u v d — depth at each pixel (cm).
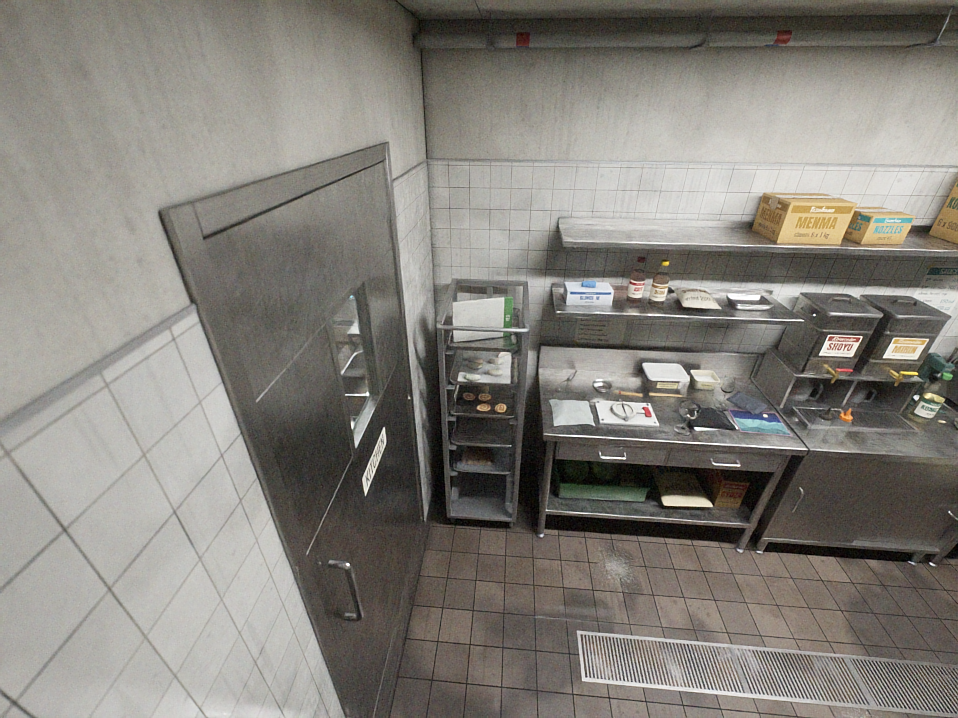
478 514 239.4
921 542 219.5
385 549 155.7
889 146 181.2
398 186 151.9
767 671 184.3
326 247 95.3
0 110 34.5
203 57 56.3
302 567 88.7
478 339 197.2
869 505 206.3
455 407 213.9
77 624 42.4
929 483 199.6
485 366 212.4
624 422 203.8
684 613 205.2
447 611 205.7
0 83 34.4
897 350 196.6
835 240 177.5
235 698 68.9
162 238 51.0
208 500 60.6
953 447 191.9
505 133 190.9
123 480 46.8
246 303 67.3
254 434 69.6
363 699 137.1
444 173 201.3
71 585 41.6
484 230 213.3
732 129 182.9
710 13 157.8
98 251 43.2
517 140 191.9
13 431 36.1
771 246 176.7
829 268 208.6
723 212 199.7
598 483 244.2
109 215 44.2
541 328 238.2
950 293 209.7
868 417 206.7
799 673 183.7
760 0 137.5
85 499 42.7
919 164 183.6
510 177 199.7
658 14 159.9
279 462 79.3
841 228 175.0
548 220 208.2
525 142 192.0
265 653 77.4
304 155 84.3
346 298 107.7
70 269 40.5
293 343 82.6
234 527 66.7
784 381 213.6
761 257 208.6
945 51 164.1
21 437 36.8
